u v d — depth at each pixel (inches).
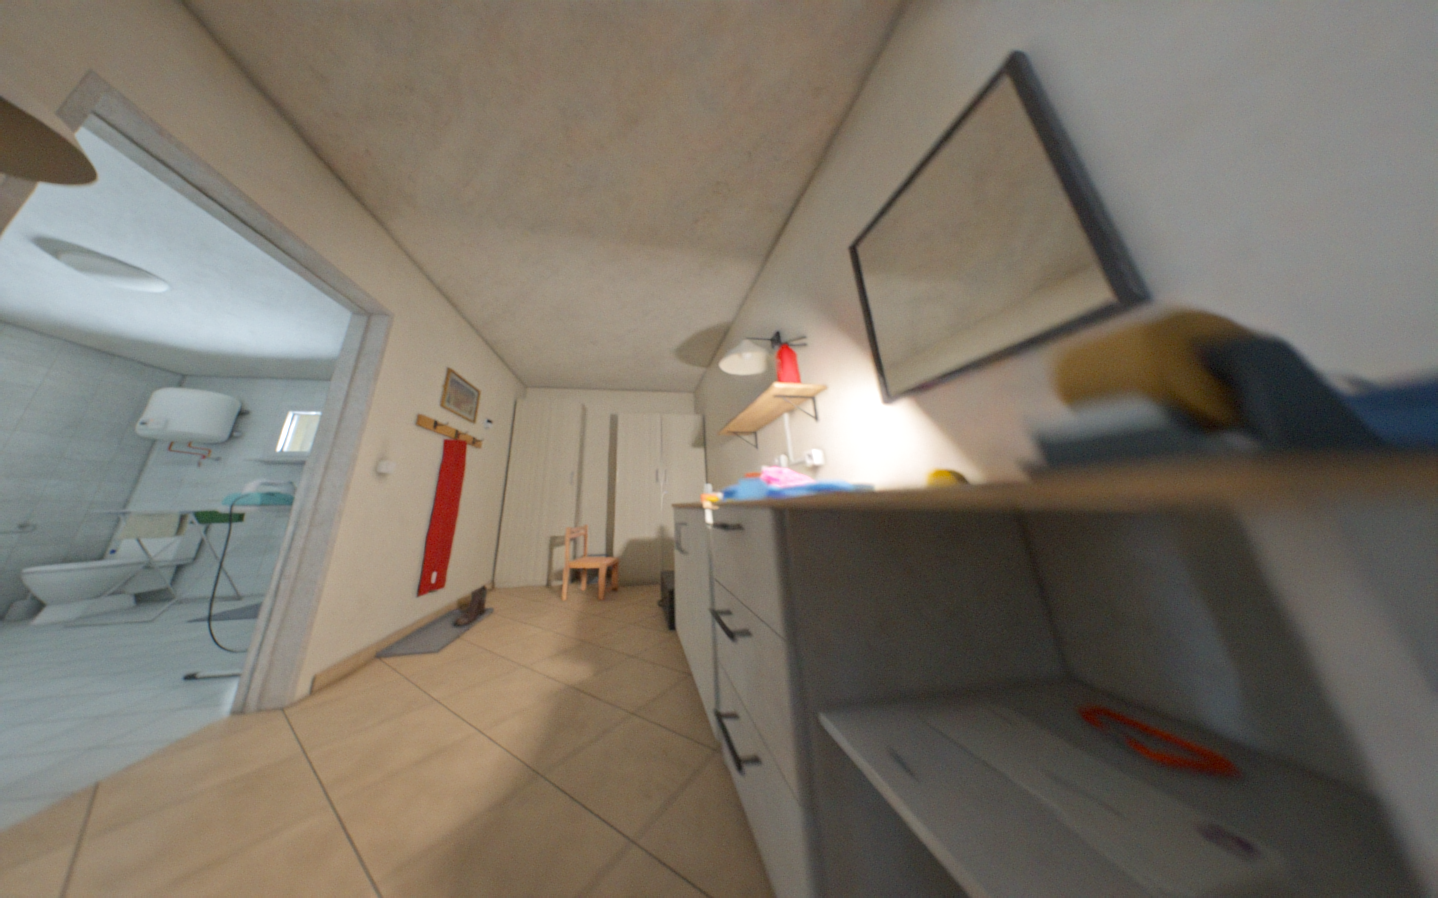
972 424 28.01
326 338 101.64
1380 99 12.79
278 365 119.41
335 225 52.45
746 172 53.49
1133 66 19.21
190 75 35.23
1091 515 20.10
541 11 35.71
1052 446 8.50
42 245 64.88
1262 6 15.25
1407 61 12.35
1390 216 12.59
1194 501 5.33
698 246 68.58
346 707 45.80
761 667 22.69
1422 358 12.04
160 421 105.02
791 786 18.26
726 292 83.60
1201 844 10.68
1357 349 13.13
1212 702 15.82
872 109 40.63
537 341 106.15
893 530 22.02
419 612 74.88
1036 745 15.10
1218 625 15.70
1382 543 4.67
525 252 69.21
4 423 89.91
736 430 75.47
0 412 89.32
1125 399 8.03
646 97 43.41
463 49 38.53
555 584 116.43
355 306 60.63
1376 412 9.04
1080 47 21.53
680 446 129.13
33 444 94.31
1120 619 18.84
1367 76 13.03
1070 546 21.04
